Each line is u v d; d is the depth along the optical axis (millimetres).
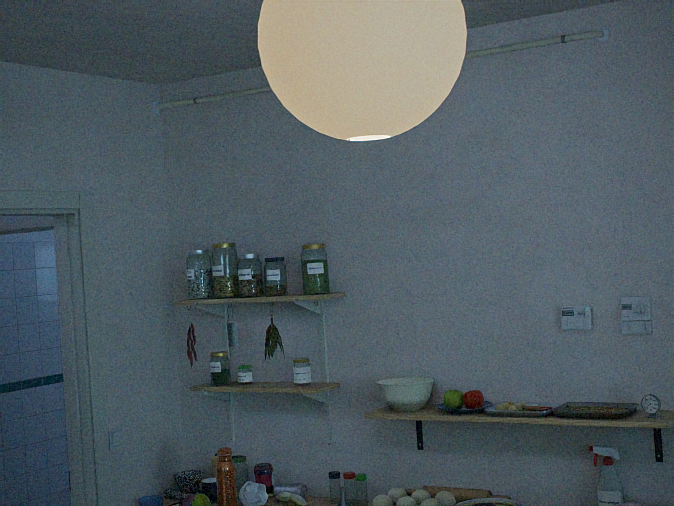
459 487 3894
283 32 1926
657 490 3517
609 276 3576
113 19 3309
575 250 3634
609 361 3586
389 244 4013
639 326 3507
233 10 3291
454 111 3854
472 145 3821
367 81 1898
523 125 3717
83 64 4012
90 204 4176
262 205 4315
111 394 4231
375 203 4039
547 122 3671
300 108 1995
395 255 4001
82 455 4140
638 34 3499
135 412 4341
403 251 3983
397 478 4029
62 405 6026
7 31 3384
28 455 5801
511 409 3590
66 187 4090
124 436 4280
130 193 4389
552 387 3694
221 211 4426
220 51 3929
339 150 4115
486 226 3803
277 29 1939
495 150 3775
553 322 3684
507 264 3766
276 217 4281
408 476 4004
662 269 3483
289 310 4263
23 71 3943
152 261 4478
